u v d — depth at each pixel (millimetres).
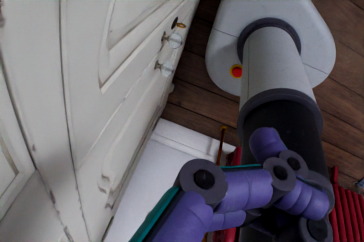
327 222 57
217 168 53
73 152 202
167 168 1110
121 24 213
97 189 341
